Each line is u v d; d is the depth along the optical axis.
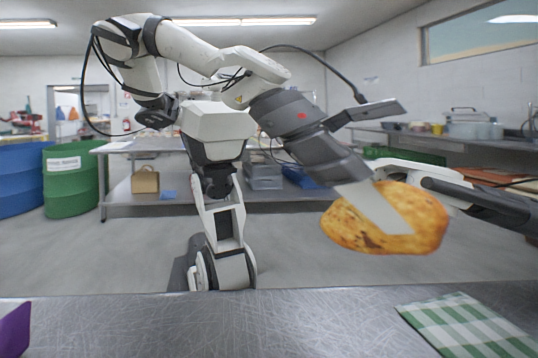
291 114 0.192
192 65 0.254
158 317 0.240
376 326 0.225
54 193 1.384
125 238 1.171
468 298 0.252
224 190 0.541
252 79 0.235
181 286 0.736
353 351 0.203
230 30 2.740
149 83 0.358
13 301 0.265
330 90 3.681
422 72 2.161
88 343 0.215
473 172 1.476
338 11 2.261
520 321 0.228
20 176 1.473
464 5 1.804
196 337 0.218
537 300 0.251
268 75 0.219
